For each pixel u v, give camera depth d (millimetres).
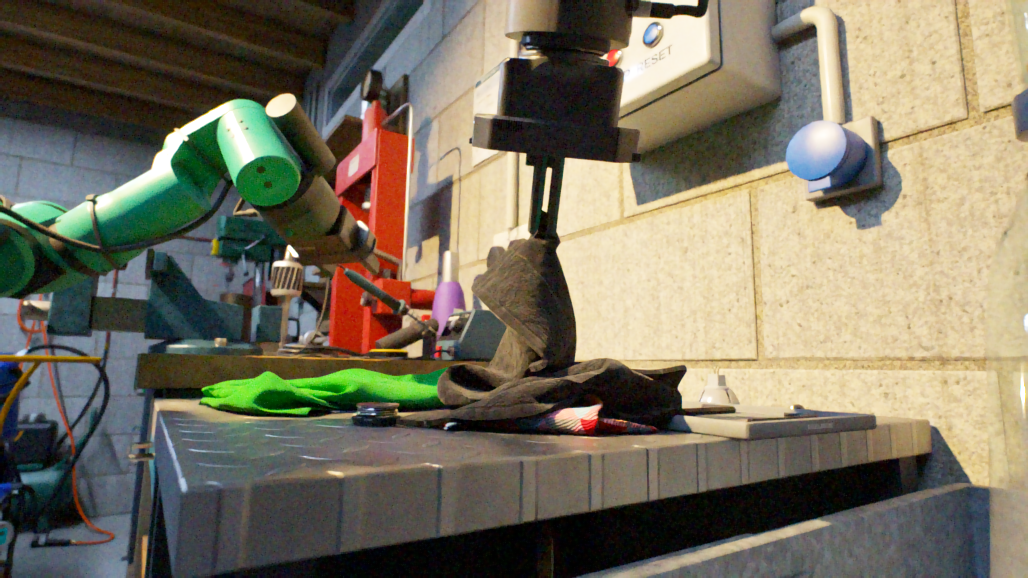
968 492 452
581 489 271
